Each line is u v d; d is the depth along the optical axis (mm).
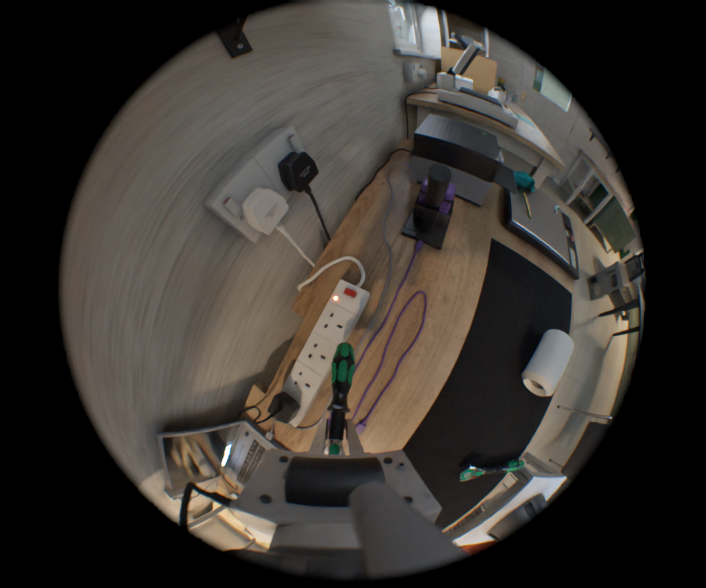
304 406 266
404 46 274
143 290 101
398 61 210
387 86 272
